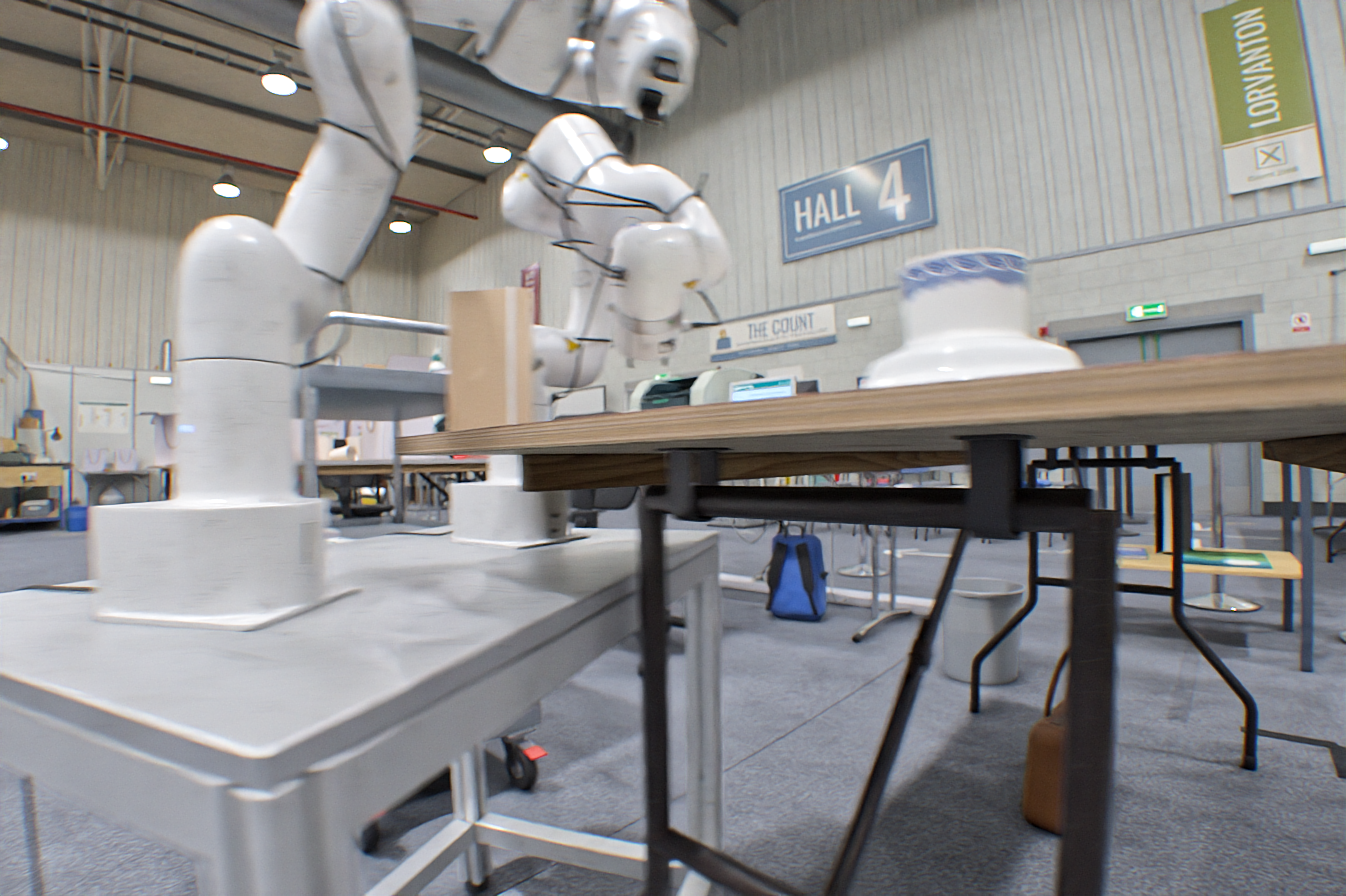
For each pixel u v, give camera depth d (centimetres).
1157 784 115.3
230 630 34.1
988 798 117.7
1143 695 161.0
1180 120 603.7
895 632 245.3
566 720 169.2
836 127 922.4
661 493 50.7
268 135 1377.0
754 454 92.4
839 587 339.5
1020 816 110.0
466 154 1556.5
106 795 22.8
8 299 1244.9
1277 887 81.8
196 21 971.3
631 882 98.3
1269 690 154.6
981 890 90.4
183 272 37.8
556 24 47.9
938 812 114.4
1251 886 82.9
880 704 172.3
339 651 31.0
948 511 34.1
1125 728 142.1
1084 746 28.5
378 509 408.1
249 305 38.6
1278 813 100.0
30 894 85.5
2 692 25.6
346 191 52.2
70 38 968.4
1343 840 89.9
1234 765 118.6
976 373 26.3
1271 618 221.0
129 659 28.1
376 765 24.5
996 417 20.9
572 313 86.7
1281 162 539.8
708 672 82.4
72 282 1337.2
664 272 59.8
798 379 306.6
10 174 1245.6
